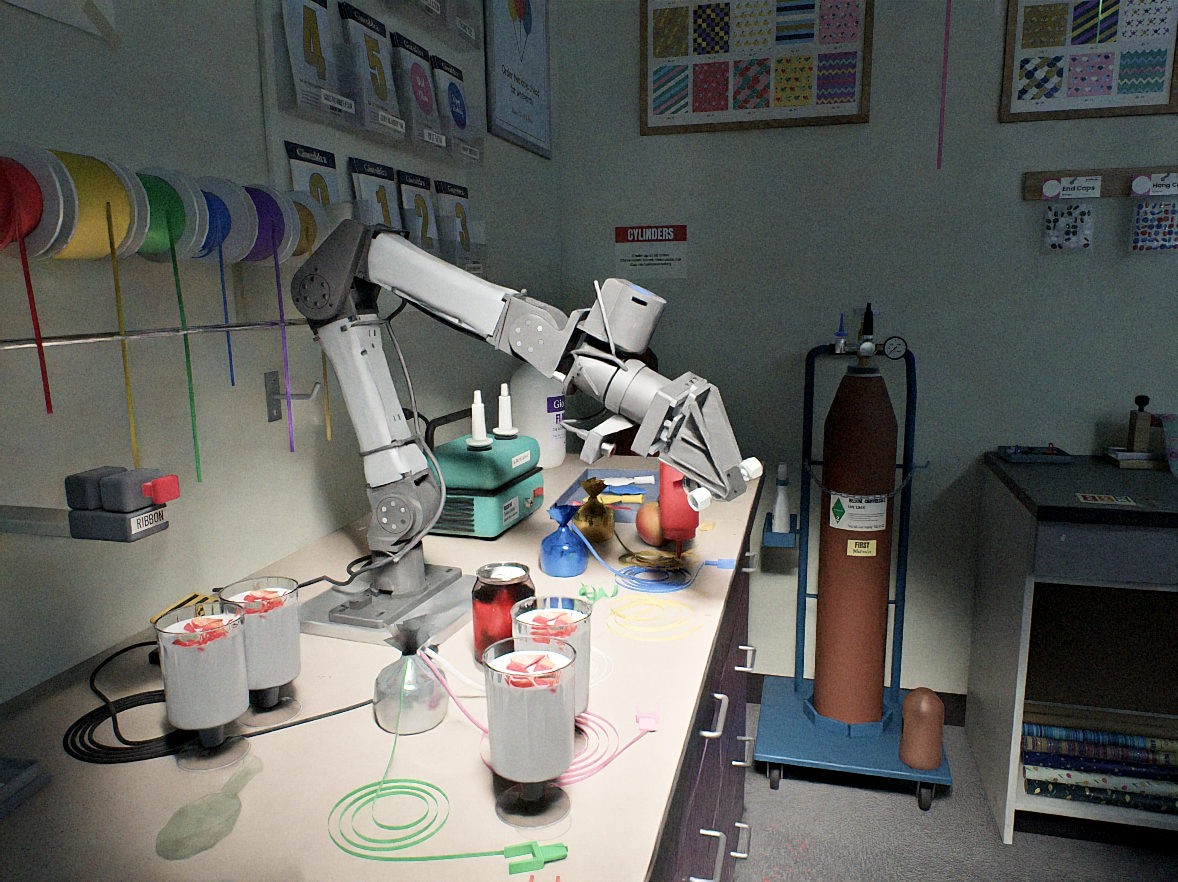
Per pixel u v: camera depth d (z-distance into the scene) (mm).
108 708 792
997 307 2273
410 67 1503
